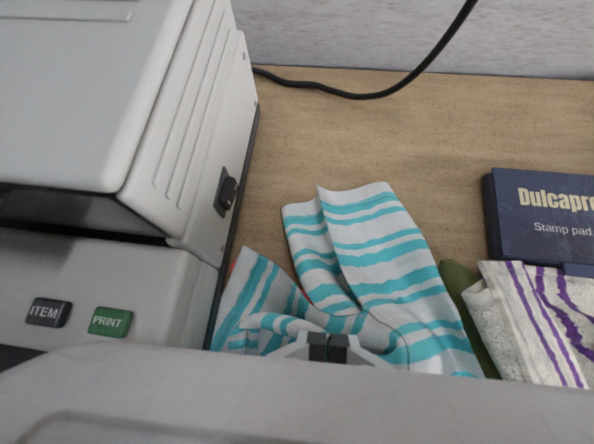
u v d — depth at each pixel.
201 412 0.073
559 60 0.293
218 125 0.187
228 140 0.208
